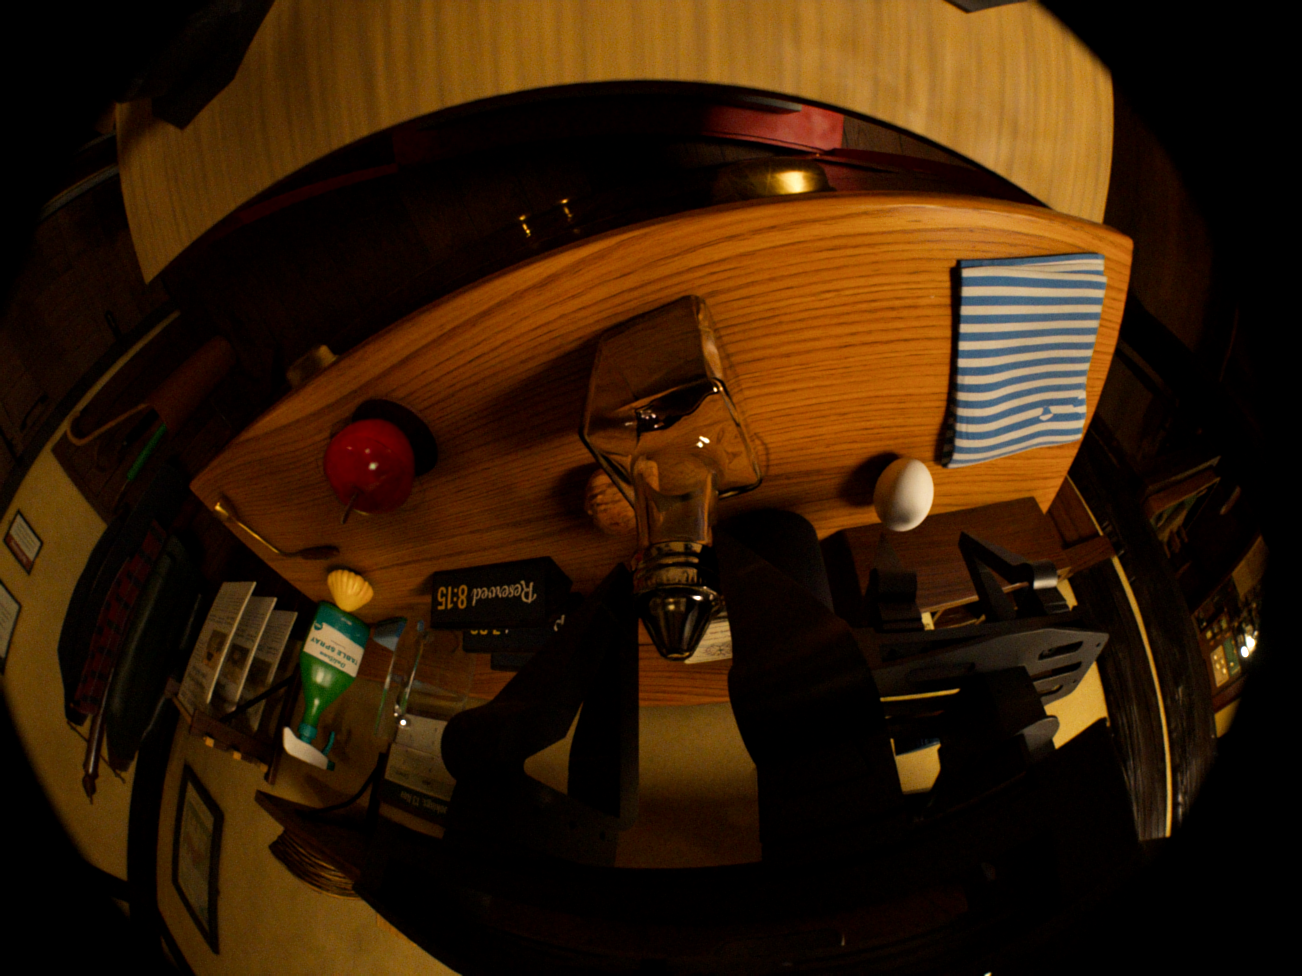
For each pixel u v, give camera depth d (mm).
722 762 390
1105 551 294
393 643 528
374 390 235
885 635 130
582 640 98
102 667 360
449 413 248
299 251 865
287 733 388
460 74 135
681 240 162
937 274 146
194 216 156
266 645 691
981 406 186
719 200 230
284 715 582
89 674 301
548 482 290
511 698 86
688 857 321
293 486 321
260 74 81
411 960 235
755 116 532
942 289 152
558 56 132
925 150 553
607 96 481
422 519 337
